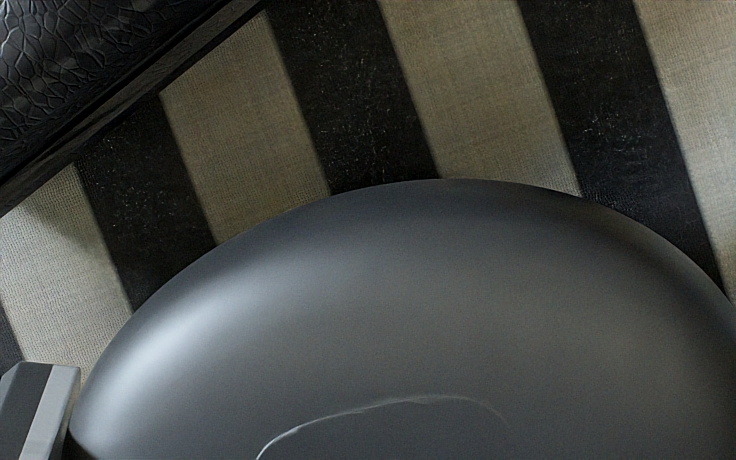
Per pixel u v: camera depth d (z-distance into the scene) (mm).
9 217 248
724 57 239
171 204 246
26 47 206
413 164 244
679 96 240
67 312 250
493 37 240
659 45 239
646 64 240
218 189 245
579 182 243
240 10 221
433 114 242
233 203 246
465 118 242
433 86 241
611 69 240
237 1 221
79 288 249
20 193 228
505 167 243
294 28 241
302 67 242
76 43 208
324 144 244
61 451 219
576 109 241
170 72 223
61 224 248
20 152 221
